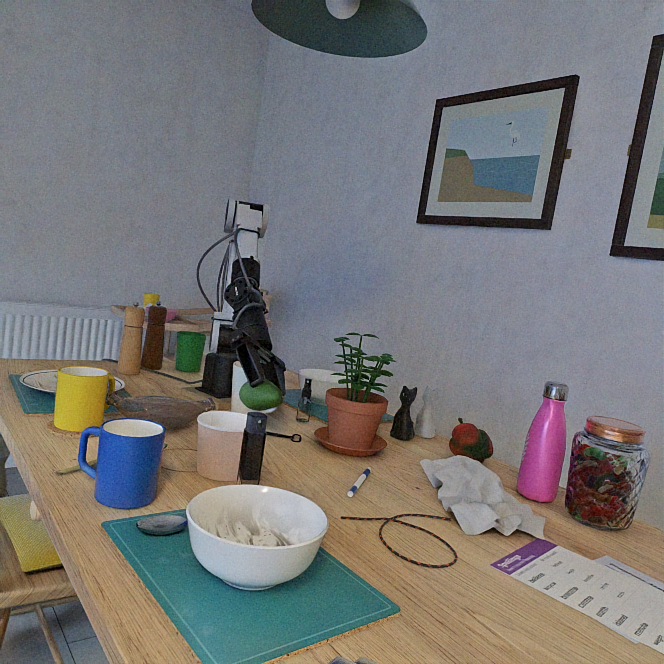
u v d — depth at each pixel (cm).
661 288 140.7
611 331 149.7
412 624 58.7
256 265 119.3
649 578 76.8
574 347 157.5
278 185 282.3
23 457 85.2
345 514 82.4
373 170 227.2
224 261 140.8
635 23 149.2
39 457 86.1
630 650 60.0
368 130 231.0
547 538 84.7
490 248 181.2
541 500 98.3
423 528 80.8
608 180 152.6
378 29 110.4
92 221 262.3
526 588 69.4
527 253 170.6
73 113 250.2
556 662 56.1
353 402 106.1
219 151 291.9
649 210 142.9
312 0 108.3
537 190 168.0
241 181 301.7
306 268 259.7
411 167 210.7
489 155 182.1
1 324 236.7
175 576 59.7
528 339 168.8
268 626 54.0
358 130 235.9
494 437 176.2
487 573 71.6
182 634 51.1
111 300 273.3
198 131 283.8
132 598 56.1
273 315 279.4
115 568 60.6
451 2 199.7
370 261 225.7
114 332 264.6
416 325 204.4
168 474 87.0
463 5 195.4
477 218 183.0
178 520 70.4
